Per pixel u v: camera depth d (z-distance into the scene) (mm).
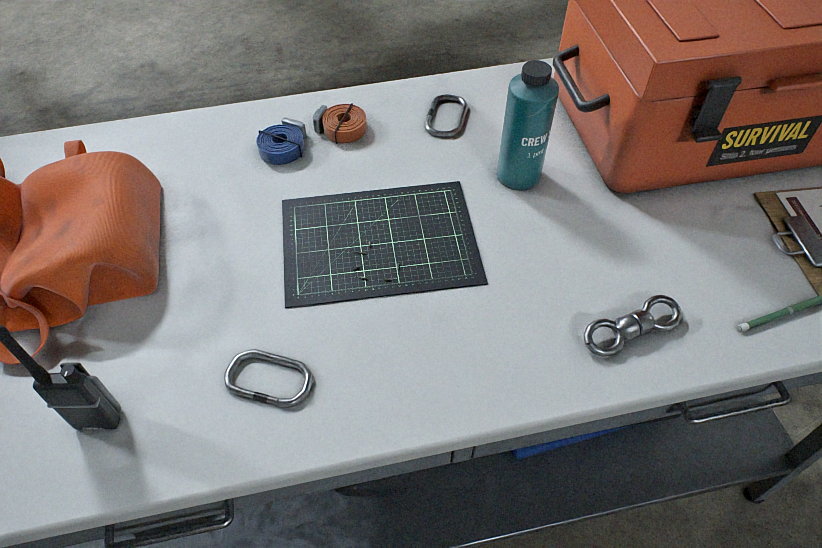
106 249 873
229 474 769
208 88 2775
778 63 880
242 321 906
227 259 978
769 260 958
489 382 840
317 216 1026
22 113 2689
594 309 909
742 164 1034
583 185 1064
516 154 999
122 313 918
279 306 921
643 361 855
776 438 1496
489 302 919
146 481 766
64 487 763
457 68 2835
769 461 1463
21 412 824
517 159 1006
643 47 869
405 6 3165
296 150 1100
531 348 871
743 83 898
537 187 1062
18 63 2917
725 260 960
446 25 3052
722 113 908
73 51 2970
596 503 1411
